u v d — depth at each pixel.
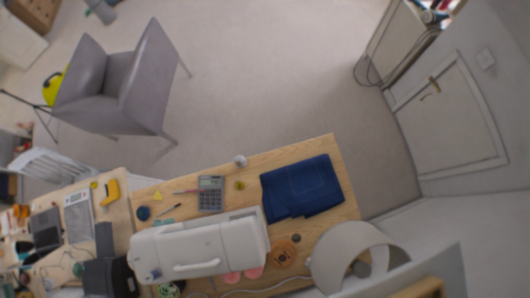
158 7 2.064
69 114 0.999
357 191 1.498
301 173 0.785
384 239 0.395
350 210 0.766
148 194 0.827
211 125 1.678
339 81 1.695
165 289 0.640
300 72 1.733
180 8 2.021
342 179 0.793
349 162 1.548
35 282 0.763
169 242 0.503
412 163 1.509
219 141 1.645
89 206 0.817
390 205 1.456
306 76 1.721
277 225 0.772
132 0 2.161
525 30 0.372
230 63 1.795
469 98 0.836
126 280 0.696
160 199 0.815
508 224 0.462
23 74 2.134
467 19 0.668
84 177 1.179
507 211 0.540
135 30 2.007
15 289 0.700
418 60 1.127
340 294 0.268
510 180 0.669
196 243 0.500
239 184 0.814
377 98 1.644
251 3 1.957
